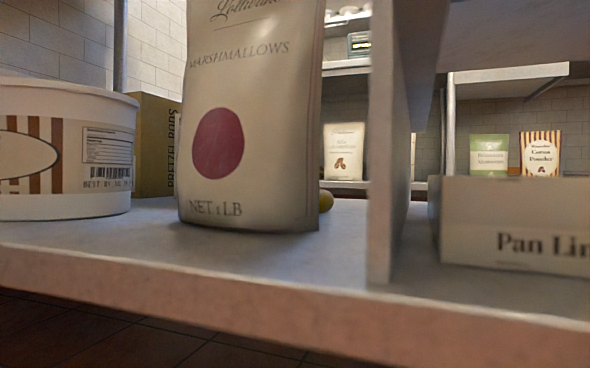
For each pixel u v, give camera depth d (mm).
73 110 390
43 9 926
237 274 193
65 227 344
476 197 213
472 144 1773
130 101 453
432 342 153
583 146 2013
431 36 229
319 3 344
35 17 907
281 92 329
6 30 846
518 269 205
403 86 321
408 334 157
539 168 1643
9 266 264
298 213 333
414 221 426
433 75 319
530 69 1542
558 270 197
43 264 250
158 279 211
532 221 202
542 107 2085
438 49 253
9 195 376
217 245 270
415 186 1730
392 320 160
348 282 181
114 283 224
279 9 355
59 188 386
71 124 389
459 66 656
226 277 193
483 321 146
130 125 464
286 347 491
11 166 373
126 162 458
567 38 520
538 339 139
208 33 396
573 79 1992
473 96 1963
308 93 339
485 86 1741
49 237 292
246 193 326
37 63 912
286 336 179
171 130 814
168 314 208
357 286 174
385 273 180
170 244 270
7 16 849
